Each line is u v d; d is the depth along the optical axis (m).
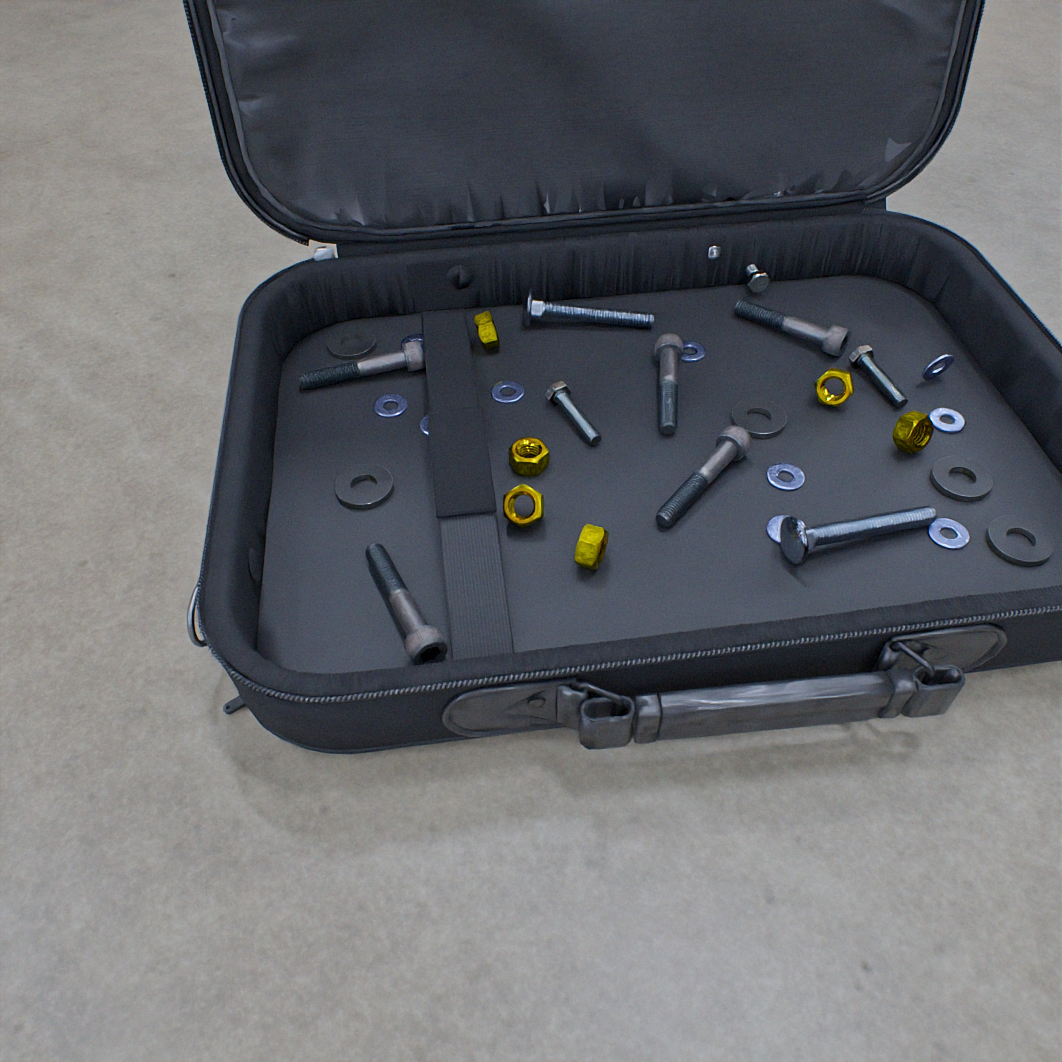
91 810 0.347
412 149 0.488
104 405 0.514
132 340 0.556
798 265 0.553
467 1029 0.294
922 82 0.499
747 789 0.349
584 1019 0.295
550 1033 0.293
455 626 0.374
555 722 0.352
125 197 0.681
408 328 0.532
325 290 0.519
